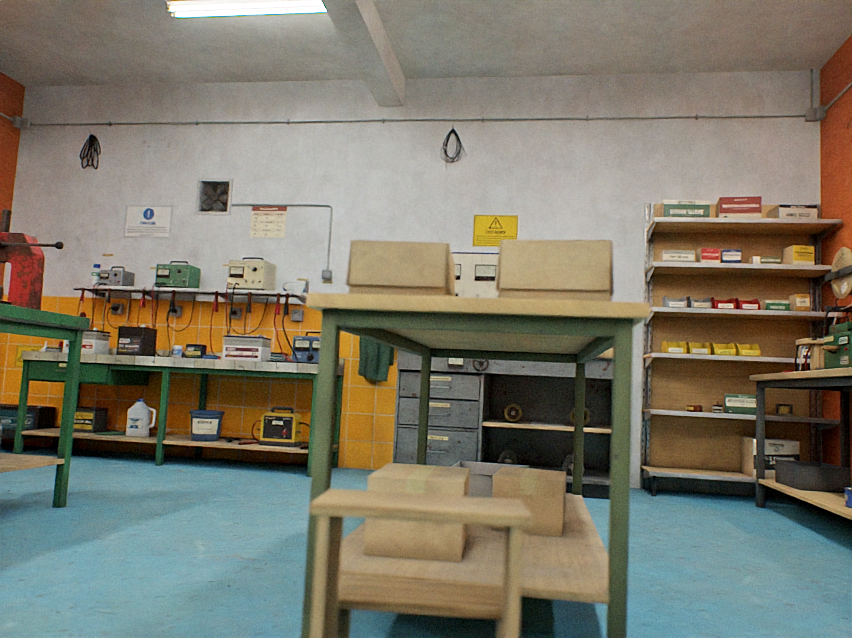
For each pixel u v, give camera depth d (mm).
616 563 1499
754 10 4122
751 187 4801
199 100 5522
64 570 2119
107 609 1792
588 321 1565
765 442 4313
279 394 5154
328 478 1630
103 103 5652
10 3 4467
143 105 5594
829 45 4479
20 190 5685
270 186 5350
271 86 5439
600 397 4771
